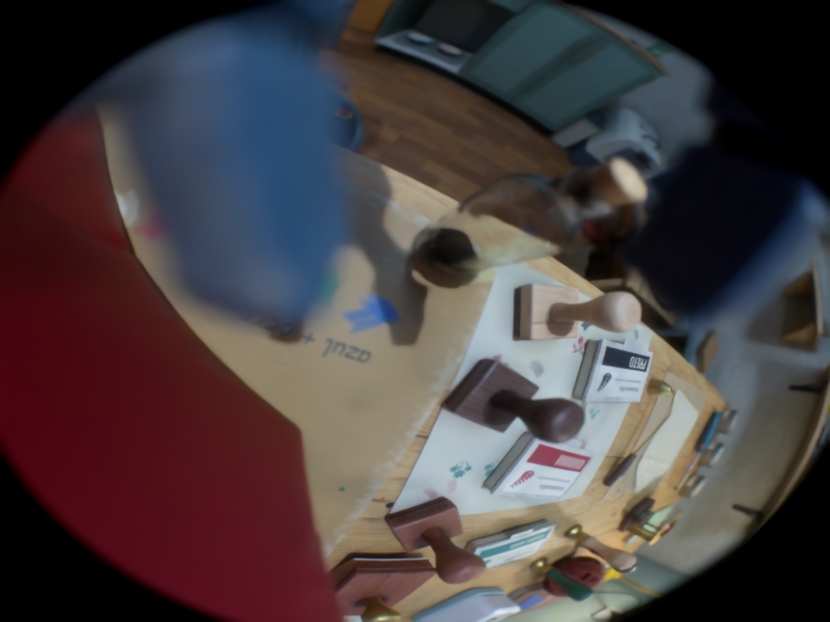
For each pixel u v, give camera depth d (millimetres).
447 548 112
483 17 638
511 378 147
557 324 159
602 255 1189
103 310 52
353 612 104
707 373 694
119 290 66
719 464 511
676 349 727
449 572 91
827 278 375
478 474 162
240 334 115
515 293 167
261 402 110
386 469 140
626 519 264
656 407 249
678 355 266
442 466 152
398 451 142
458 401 139
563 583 155
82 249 54
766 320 595
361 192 133
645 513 263
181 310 106
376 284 137
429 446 149
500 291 163
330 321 130
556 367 182
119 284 68
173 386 61
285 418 122
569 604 254
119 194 90
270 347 120
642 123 979
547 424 101
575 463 178
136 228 96
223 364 113
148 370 55
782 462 320
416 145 945
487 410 142
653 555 431
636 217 1346
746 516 291
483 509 166
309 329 126
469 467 159
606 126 1042
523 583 207
